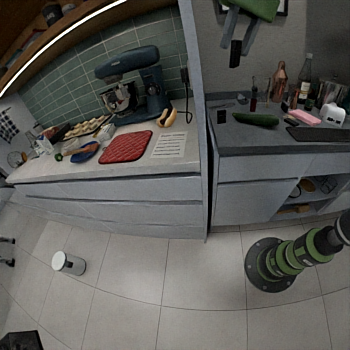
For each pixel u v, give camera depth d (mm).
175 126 528
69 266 834
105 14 333
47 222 1456
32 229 1408
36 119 916
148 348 534
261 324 523
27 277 922
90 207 724
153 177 462
